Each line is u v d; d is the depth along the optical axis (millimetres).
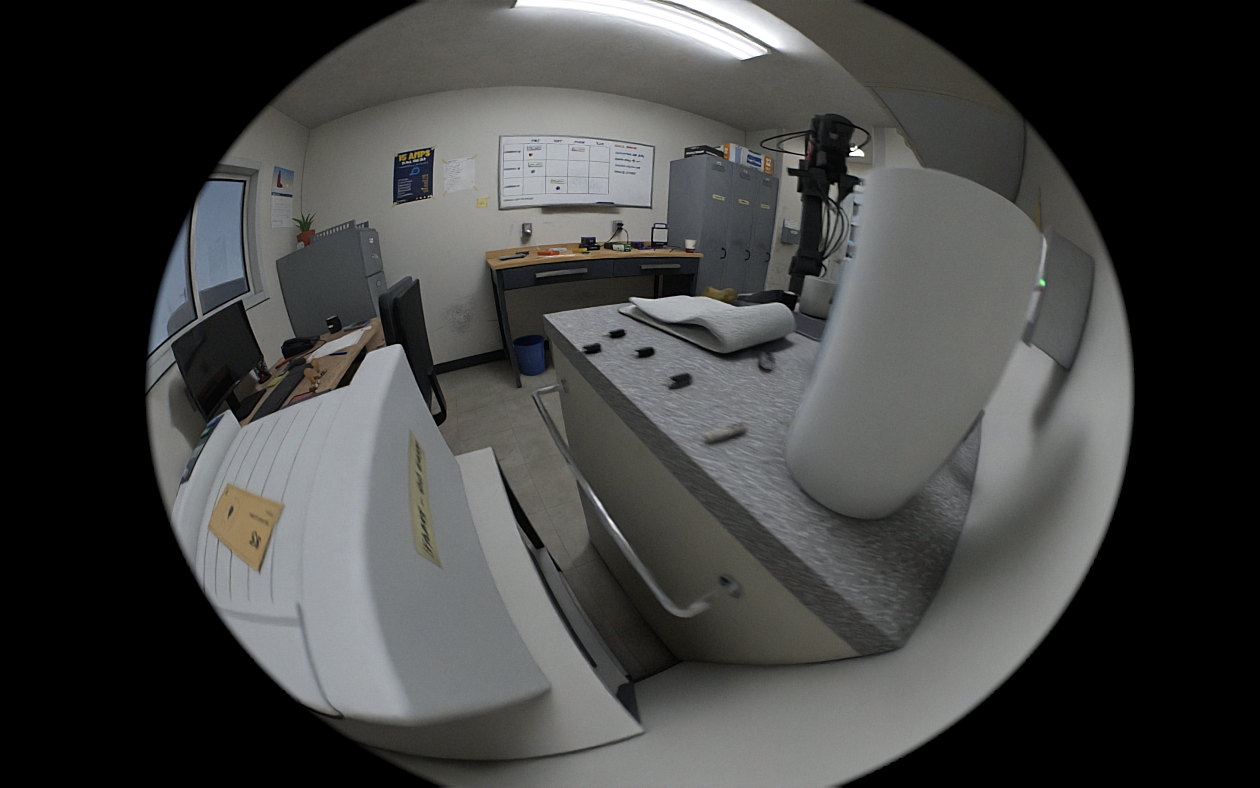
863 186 102
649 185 1947
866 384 126
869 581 110
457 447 1351
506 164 1379
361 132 634
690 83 1063
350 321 1130
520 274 1464
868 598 100
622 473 364
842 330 143
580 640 450
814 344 427
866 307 119
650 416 253
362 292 1098
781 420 251
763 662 185
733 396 284
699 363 344
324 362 708
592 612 721
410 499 157
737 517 179
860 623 92
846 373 139
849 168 1991
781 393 292
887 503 137
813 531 149
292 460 131
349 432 133
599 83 1092
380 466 133
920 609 79
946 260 69
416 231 1363
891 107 183
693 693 200
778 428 241
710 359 355
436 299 1709
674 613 183
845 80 533
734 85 1002
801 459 182
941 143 200
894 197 78
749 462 206
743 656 221
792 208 2192
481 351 2113
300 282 807
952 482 163
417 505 165
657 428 243
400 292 605
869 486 137
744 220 2073
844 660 97
